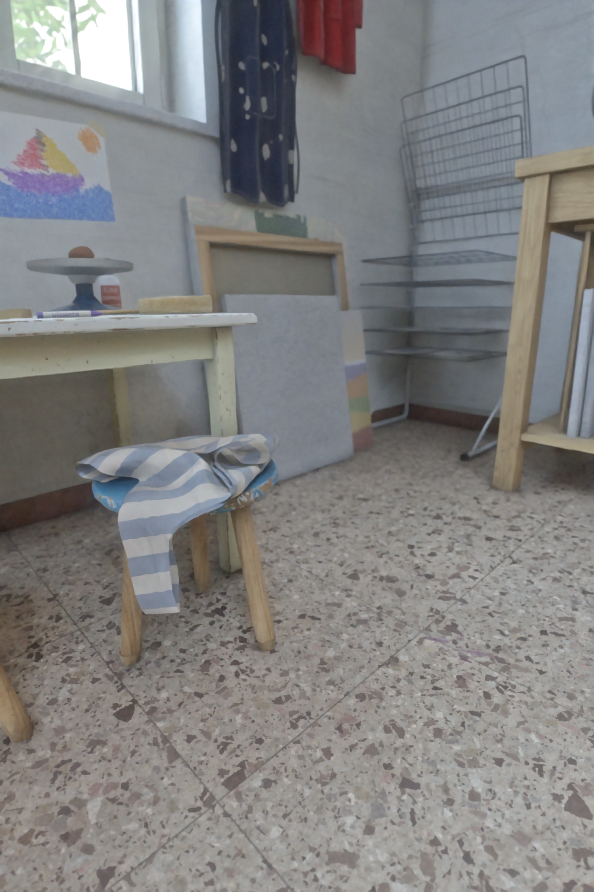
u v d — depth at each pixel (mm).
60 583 903
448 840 452
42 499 1162
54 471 1173
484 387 1931
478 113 1591
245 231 1344
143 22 1235
